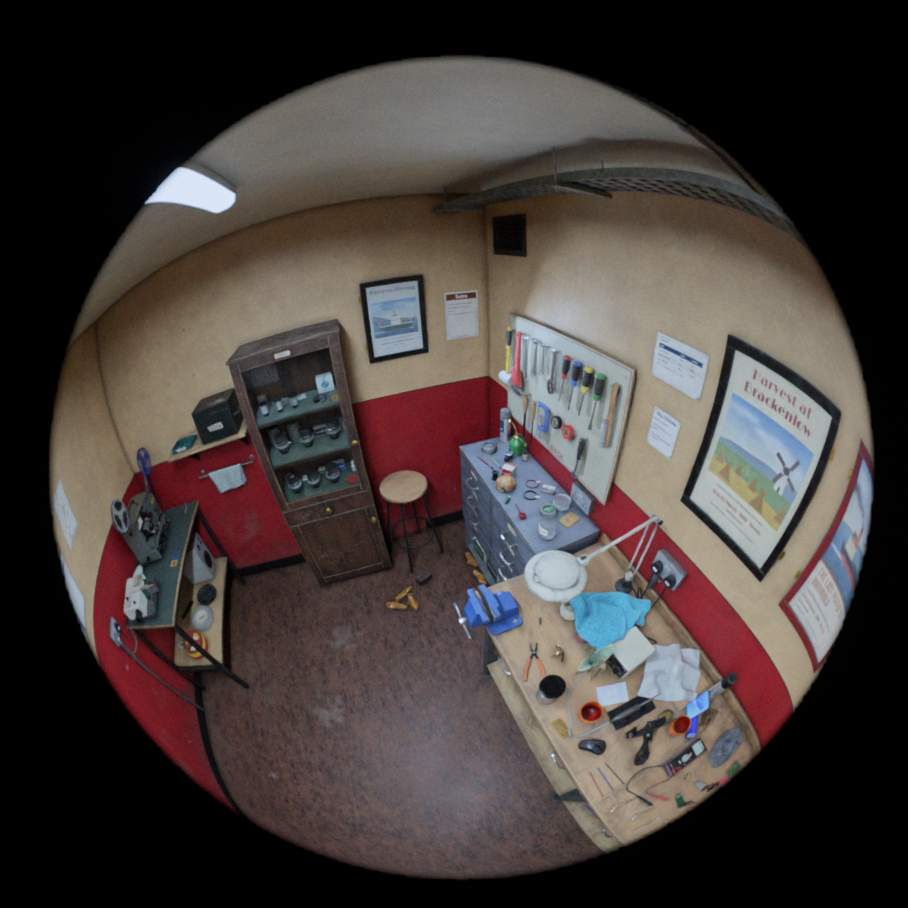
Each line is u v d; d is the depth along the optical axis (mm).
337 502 1988
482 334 2087
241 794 841
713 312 692
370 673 1830
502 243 1613
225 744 1194
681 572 1022
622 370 1098
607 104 227
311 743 1390
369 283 1652
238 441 1848
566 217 1086
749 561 723
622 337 1081
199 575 1870
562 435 1585
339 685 1746
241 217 936
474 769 1324
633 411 1142
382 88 221
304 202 1098
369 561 2360
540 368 1605
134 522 1226
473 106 350
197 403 1606
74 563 598
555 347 1439
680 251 703
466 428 2438
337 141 461
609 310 1093
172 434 1612
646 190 551
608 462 1310
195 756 827
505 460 1930
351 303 1698
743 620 753
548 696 869
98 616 694
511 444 1964
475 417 2415
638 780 613
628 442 1210
